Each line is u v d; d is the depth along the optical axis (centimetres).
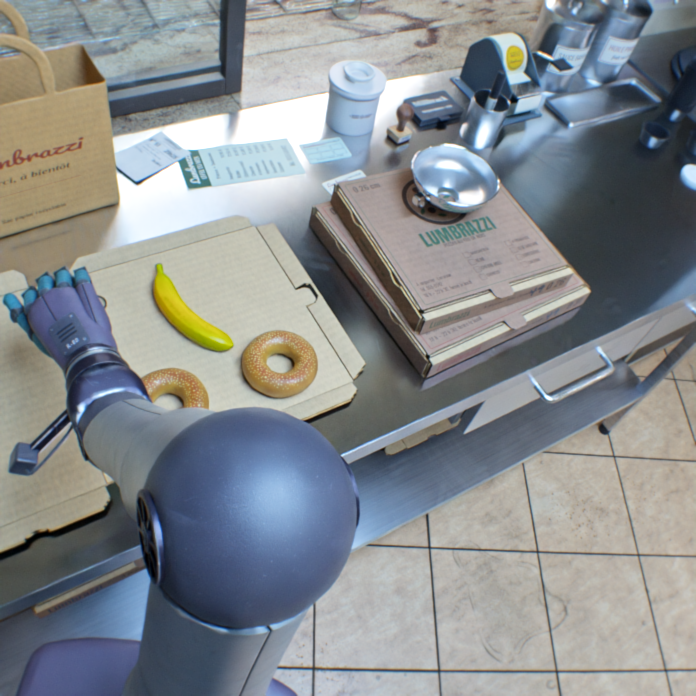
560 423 176.5
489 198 103.8
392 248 99.5
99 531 77.1
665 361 175.8
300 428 30.0
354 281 104.0
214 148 117.9
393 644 161.0
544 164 130.7
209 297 98.7
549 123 139.2
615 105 147.3
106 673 65.4
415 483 160.1
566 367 113.4
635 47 165.7
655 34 172.0
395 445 160.2
